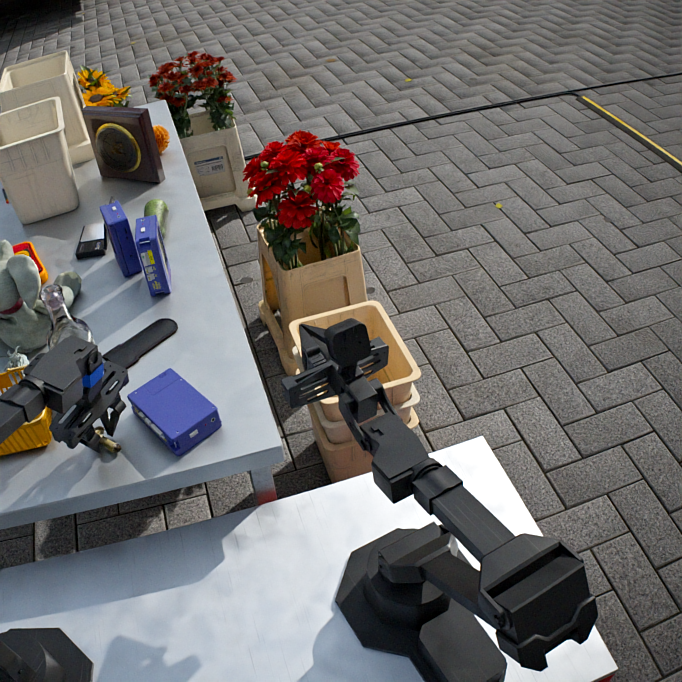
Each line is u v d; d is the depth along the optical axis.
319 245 1.898
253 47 4.045
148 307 1.351
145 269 1.323
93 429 1.007
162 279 1.348
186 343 1.250
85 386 0.938
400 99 3.121
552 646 0.576
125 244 1.398
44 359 0.888
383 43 3.761
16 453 1.111
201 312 1.310
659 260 1.948
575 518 1.368
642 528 1.304
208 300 1.335
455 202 2.377
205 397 1.079
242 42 4.149
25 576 1.083
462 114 2.907
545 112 2.818
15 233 1.682
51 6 6.157
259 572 1.025
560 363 1.722
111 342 1.289
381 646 0.886
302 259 1.949
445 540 0.830
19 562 1.547
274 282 1.927
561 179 2.394
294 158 1.565
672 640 1.100
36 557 1.551
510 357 1.771
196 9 5.000
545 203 2.284
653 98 2.800
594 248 2.050
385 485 0.748
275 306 2.088
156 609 1.003
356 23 4.121
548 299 1.919
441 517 0.690
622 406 1.564
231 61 3.896
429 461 0.736
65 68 1.826
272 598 0.987
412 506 1.064
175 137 1.943
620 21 3.648
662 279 1.880
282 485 1.600
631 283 1.894
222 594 1.006
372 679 0.860
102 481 1.037
